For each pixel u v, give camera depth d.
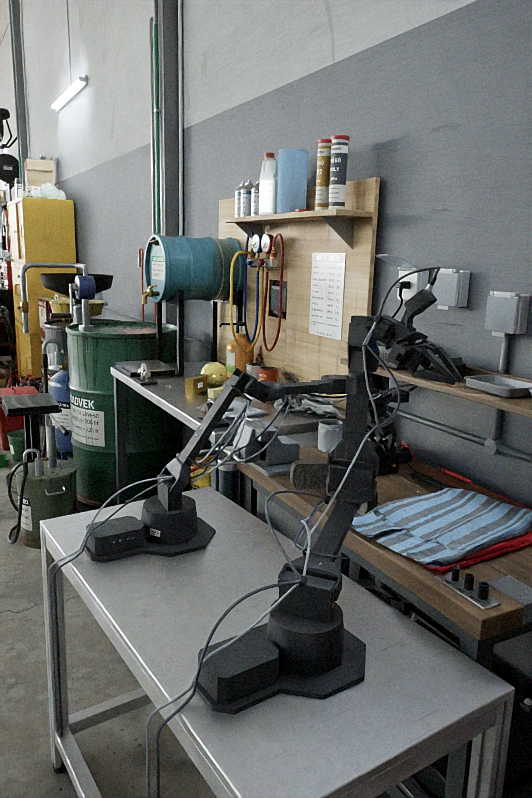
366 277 2.048
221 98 2.966
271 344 2.651
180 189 3.459
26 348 6.137
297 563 1.082
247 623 1.163
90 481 3.168
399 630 1.156
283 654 1.013
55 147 6.400
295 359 2.487
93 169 5.150
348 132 2.133
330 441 1.892
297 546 1.128
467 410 1.758
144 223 4.118
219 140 3.022
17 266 6.167
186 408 2.178
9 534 3.069
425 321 1.877
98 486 3.154
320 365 2.331
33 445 3.198
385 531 1.326
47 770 1.718
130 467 3.128
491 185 1.625
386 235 2.002
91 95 5.008
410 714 0.946
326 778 0.827
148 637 1.113
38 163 6.158
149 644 1.093
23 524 2.963
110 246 4.892
